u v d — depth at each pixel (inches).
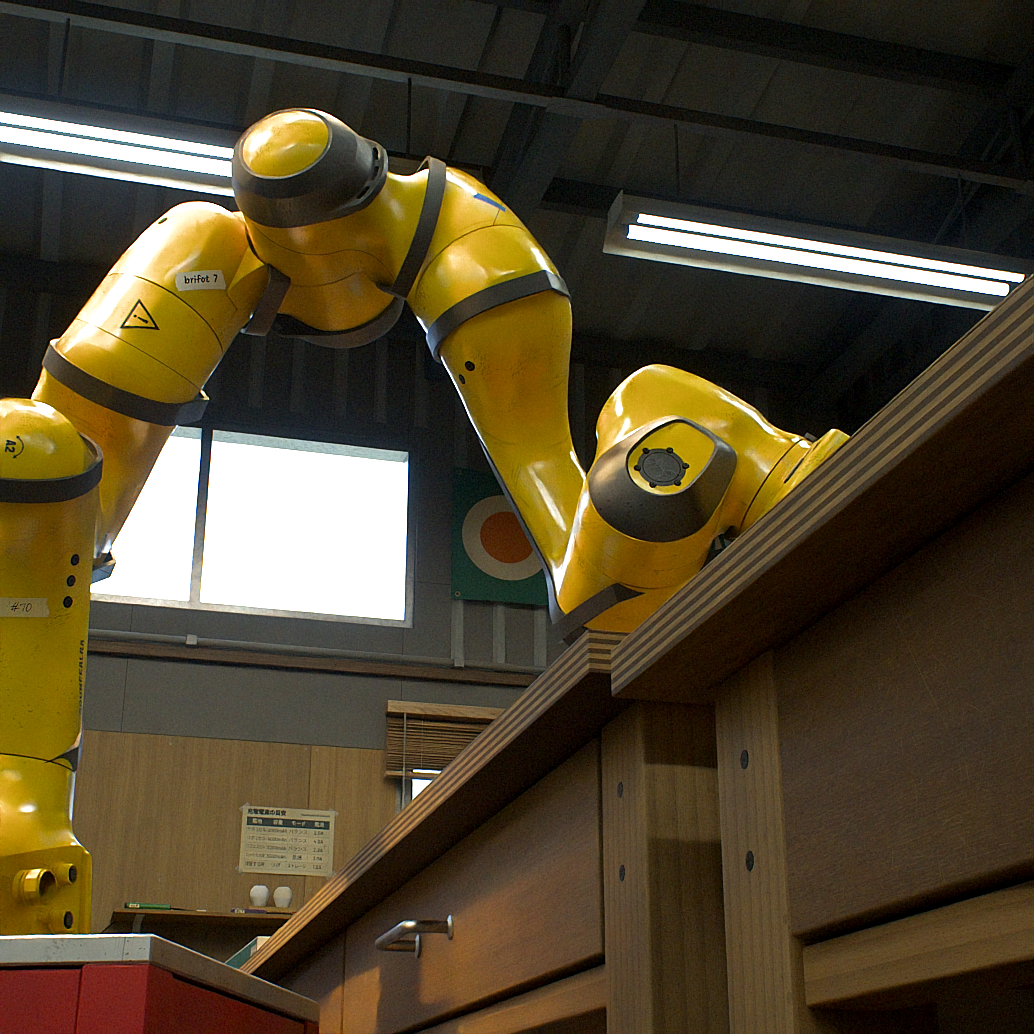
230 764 206.72
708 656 25.67
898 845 20.51
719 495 42.79
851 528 20.60
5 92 194.52
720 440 43.55
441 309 47.52
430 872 46.00
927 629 20.35
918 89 204.25
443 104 200.79
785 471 43.70
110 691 205.86
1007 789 18.27
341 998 57.78
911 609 20.80
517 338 47.10
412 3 188.98
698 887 29.60
